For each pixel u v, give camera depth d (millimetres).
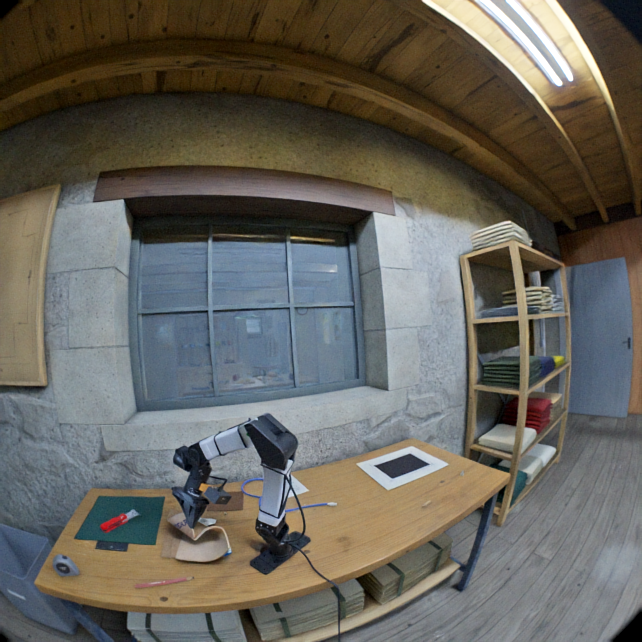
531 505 1241
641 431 1161
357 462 1184
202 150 1071
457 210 1710
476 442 1582
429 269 1538
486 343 1744
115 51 523
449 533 1295
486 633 419
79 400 831
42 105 596
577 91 585
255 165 1169
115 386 904
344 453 1269
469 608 628
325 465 1184
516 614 442
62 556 300
